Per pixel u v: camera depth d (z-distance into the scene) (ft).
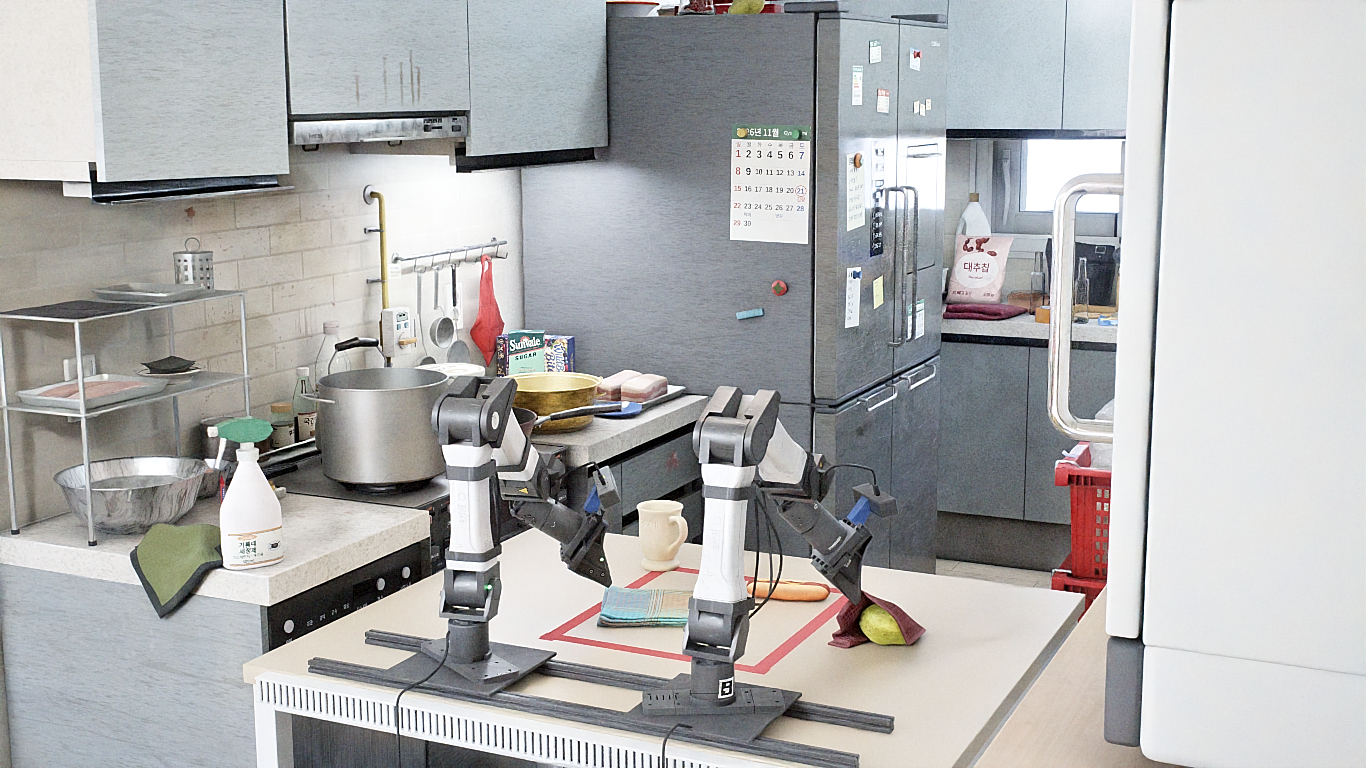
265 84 9.867
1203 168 2.411
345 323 12.540
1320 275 2.365
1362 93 2.303
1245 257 2.405
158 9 9.028
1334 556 2.419
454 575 8.128
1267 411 2.427
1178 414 2.483
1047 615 9.160
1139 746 2.763
